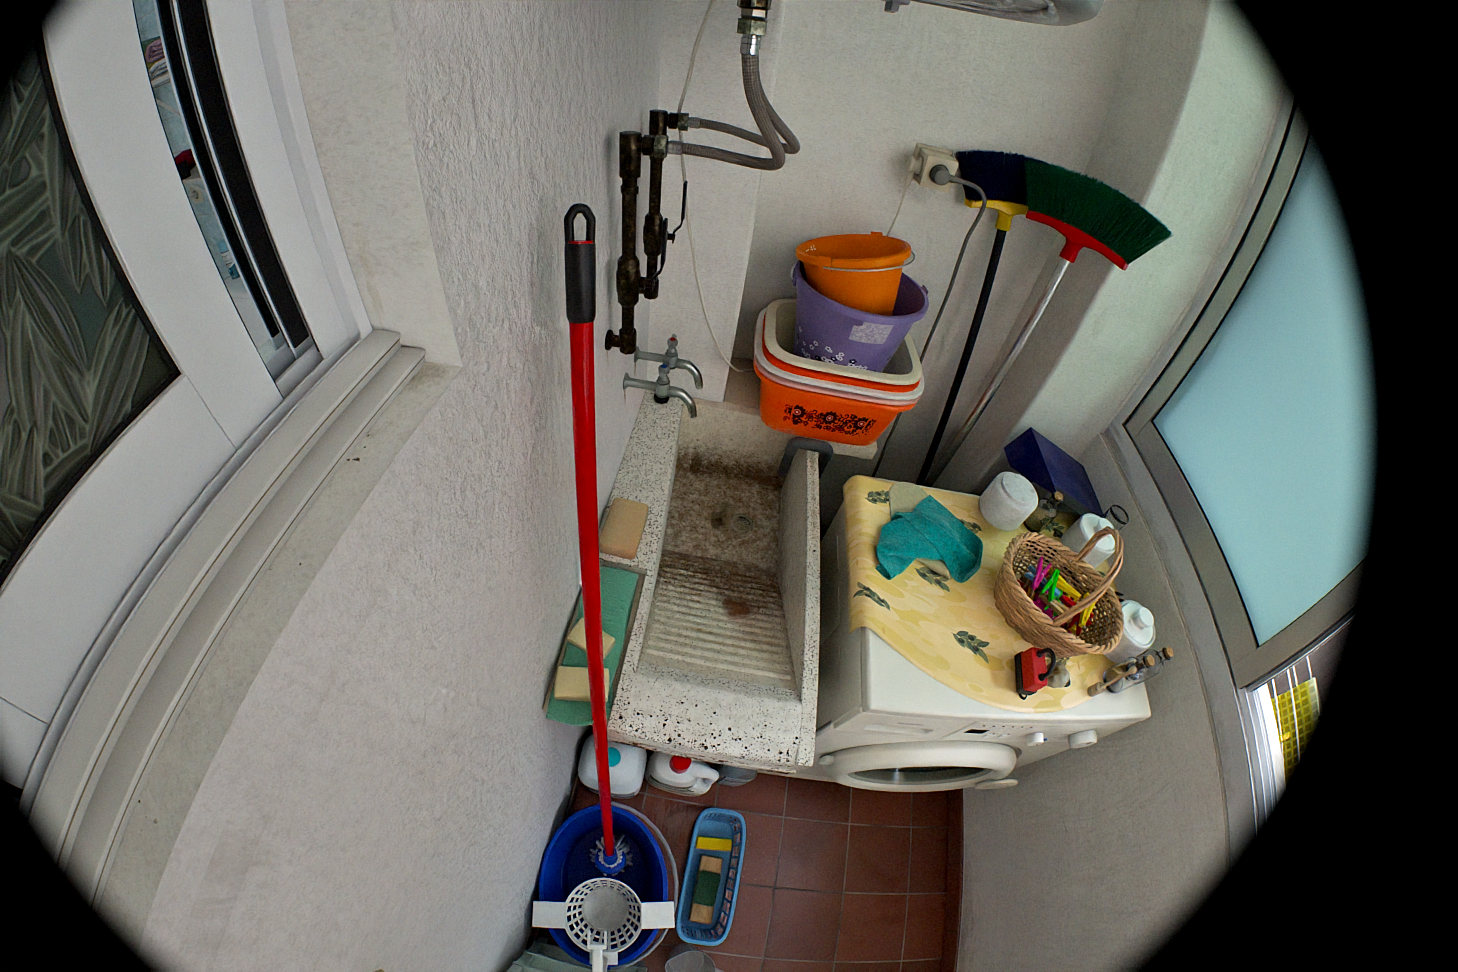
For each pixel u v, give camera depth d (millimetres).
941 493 925
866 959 848
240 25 161
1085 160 753
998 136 790
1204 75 405
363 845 256
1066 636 601
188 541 194
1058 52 633
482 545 416
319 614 219
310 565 218
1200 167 510
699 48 685
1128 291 717
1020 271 969
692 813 1170
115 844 101
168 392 190
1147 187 586
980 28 660
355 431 269
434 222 263
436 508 329
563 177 439
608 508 969
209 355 212
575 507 727
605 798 772
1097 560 741
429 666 344
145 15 952
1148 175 579
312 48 190
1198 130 472
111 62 109
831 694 802
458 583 379
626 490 1002
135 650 150
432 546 330
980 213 838
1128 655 607
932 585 778
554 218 441
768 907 980
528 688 625
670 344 940
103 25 95
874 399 960
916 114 815
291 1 171
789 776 1204
